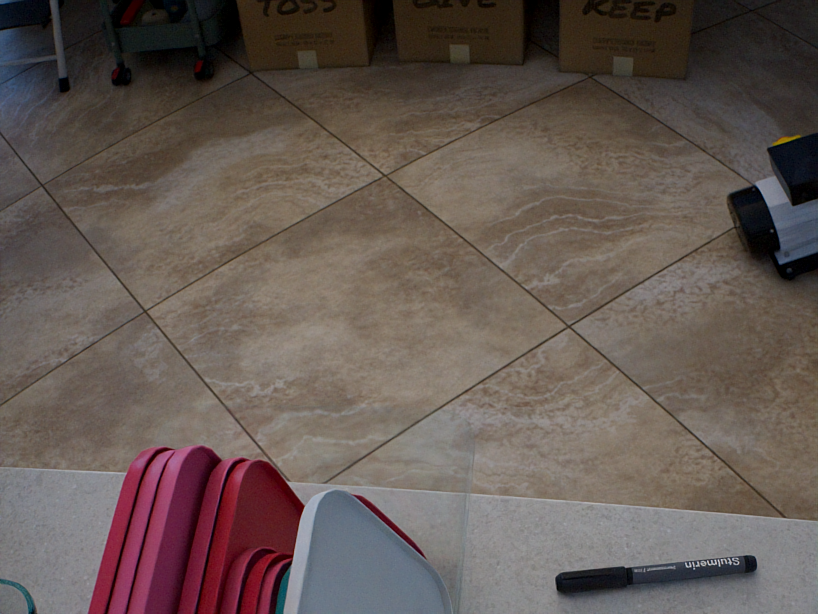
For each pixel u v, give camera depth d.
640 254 2.159
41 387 2.020
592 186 2.265
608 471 1.897
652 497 1.870
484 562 0.751
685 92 2.446
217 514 0.620
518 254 2.161
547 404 1.970
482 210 2.229
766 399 1.974
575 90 2.447
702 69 2.500
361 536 0.653
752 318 2.073
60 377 2.031
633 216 2.217
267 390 1.997
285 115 2.421
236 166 2.329
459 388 1.990
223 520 0.603
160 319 2.096
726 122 2.387
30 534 0.768
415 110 2.413
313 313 2.090
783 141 2.014
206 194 2.284
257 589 0.595
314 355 2.036
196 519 0.612
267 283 2.135
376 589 0.656
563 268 2.140
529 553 0.754
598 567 0.748
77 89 2.544
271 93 2.471
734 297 2.100
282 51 2.469
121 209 2.274
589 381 1.995
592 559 0.751
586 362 2.018
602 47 2.407
